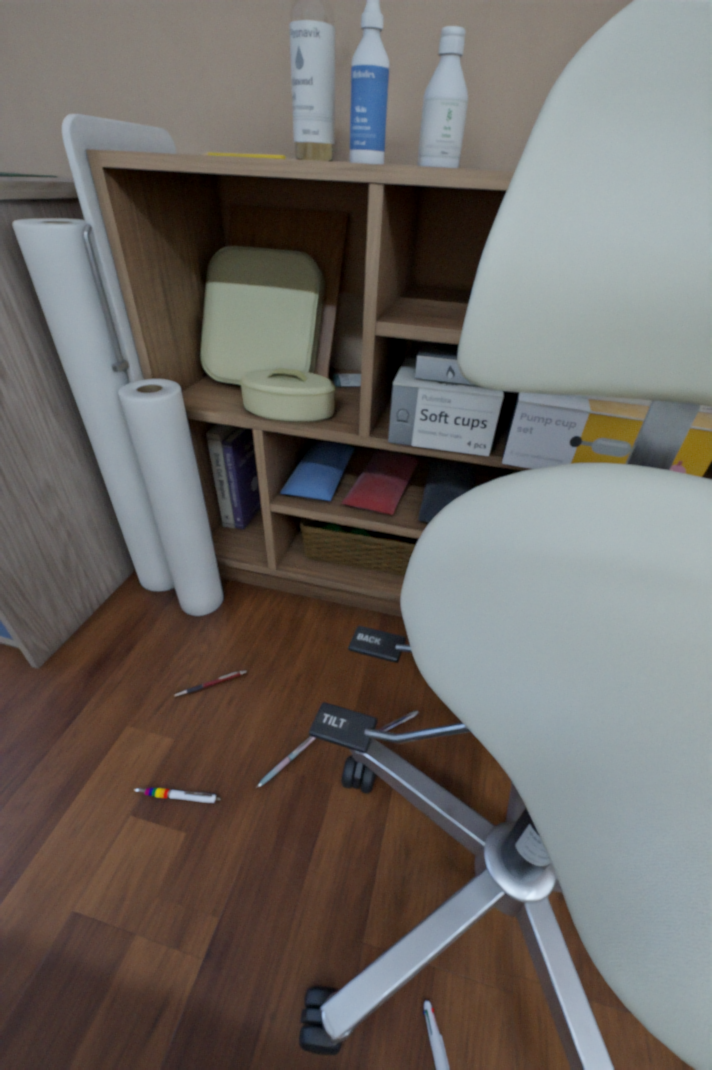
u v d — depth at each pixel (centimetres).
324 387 77.8
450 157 65.8
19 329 73.7
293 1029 53.7
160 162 60.2
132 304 72.9
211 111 82.9
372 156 65.8
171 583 107.8
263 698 87.4
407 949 51.1
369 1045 53.0
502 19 67.9
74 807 71.2
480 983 57.5
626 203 29.4
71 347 73.6
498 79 71.7
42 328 77.6
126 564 110.1
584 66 27.3
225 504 109.2
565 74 27.6
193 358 90.7
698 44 26.3
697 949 16.6
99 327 73.0
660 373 35.3
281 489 95.5
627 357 34.7
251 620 102.5
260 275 85.6
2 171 97.7
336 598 107.0
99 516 98.5
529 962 59.3
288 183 85.1
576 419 64.7
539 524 38.6
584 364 35.4
